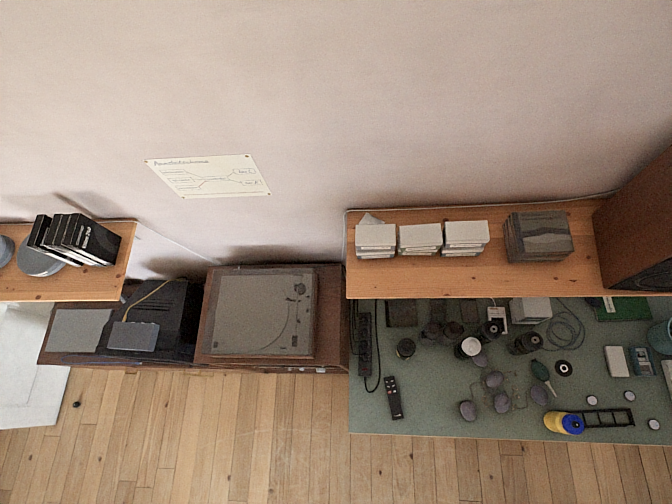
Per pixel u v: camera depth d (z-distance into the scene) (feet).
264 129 2.813
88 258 3.867
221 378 7.944
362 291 3.621
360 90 2.430
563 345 5.064
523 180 3.384
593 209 3.606
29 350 7.540
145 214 4.232
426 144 2.934
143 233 4.750
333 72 2.299
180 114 2.683
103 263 4.041
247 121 2.735
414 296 3.537
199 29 2.048
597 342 5.021
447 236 3.316
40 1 1.921
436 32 2.030
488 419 4.866
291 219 4.261
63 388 8.256
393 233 3.397
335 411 7.404
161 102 2.575
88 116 2.726
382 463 6.969
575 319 5.162
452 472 6.768
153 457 7.554
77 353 6.406
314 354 4.666
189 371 7.670
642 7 1.875
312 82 2.377
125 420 7.898
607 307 5.127
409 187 3.545
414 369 5.209
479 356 4.978
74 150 3.122
